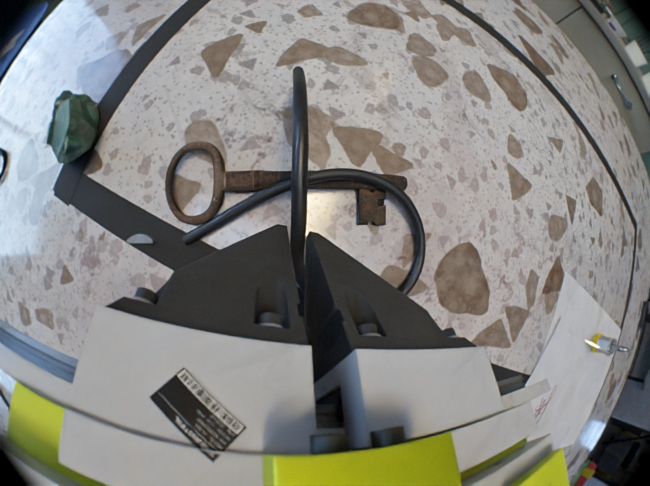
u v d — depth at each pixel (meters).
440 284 0.156
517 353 0.170
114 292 0.120
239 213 0.128
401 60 0.157
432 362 0.054
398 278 0.151
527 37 0.198
